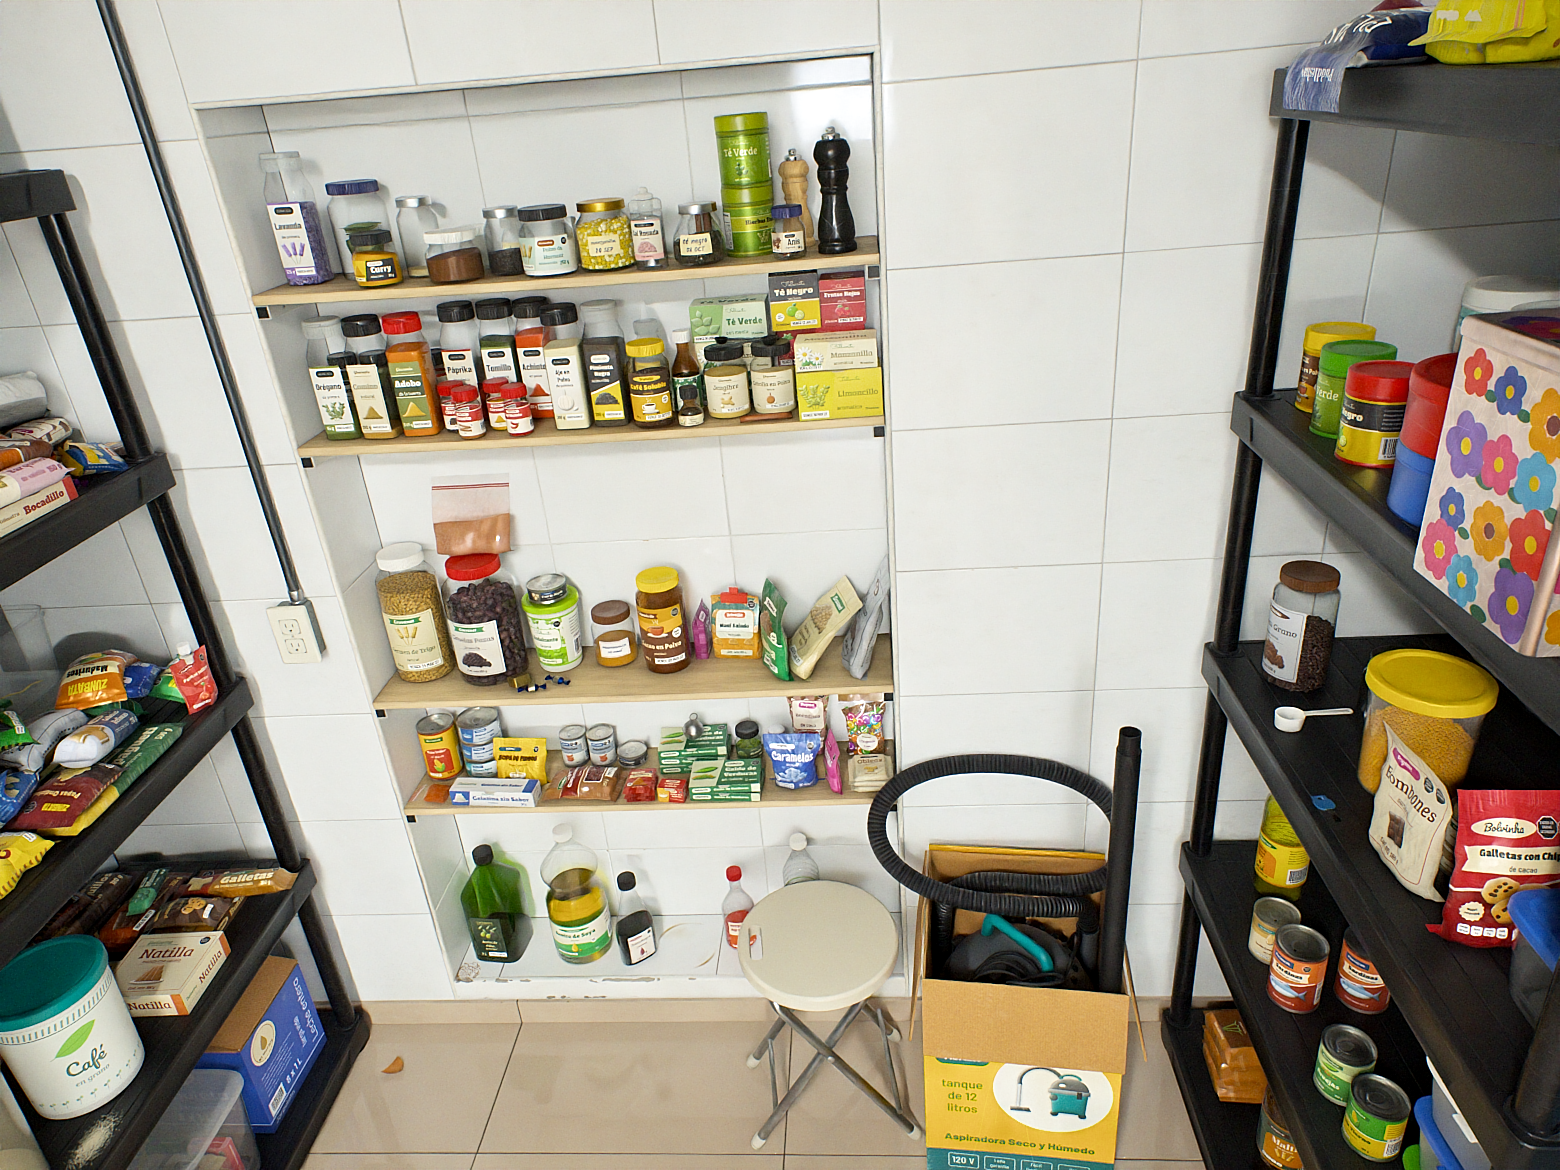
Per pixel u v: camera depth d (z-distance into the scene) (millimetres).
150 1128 1630
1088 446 1658
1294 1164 1713
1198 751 1899
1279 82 1358
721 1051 2207
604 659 2010
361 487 1962
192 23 1472
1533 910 1039
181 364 1696
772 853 2314
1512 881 1099
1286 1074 1503
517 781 2071
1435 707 1266
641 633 1963
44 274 1645
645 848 2332
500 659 1969
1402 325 1547
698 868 2347
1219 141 1454
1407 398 1216
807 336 1656
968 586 1782
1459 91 967
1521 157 1441
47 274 1645
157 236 1607
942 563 1766
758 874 2343
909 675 1868
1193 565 1738
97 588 1896
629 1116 2087
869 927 1911
